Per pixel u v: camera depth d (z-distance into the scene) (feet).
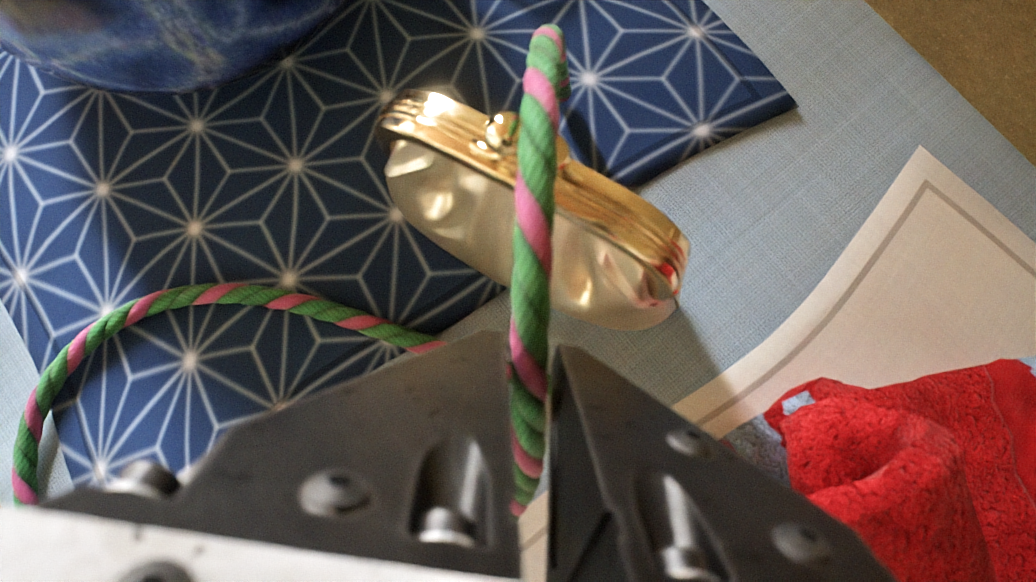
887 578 0.218
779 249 0.666
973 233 0.658
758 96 0.689
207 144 0.712
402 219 0.682
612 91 0.703
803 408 0.558
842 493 0.419
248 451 0.208
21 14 0.509
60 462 0.655
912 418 0.470
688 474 0.259
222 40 0.567
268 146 0.704
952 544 0.428
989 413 0.594
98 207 0.702
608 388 0.330
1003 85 0.883
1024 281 0.645
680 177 0.684
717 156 0.687
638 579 0.189
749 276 0.662
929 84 0.692
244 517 0.178
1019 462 0.588
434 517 0.195
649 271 0.447
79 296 0.685
